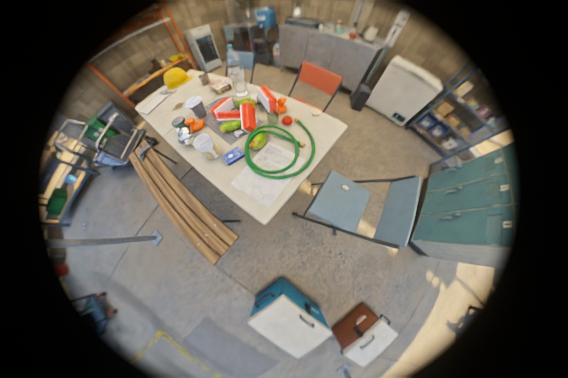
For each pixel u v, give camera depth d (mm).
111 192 1272
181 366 624
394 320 831
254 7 1276
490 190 448
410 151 1476
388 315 860
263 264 1076
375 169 1368
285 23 1163
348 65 1316
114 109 1187
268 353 771
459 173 801
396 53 1071
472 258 477
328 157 1404
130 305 830
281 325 628
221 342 797
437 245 733
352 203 775
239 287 1004
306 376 651
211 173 536
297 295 867
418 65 1008
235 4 1224
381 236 485
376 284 987
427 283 932
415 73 873
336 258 1086
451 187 843
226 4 1186
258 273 1049
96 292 799
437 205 923
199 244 711
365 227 1170
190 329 823
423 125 1403
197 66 2026
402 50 983
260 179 527
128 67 1076
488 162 510
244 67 964
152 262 1031
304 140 587
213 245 712
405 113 1373
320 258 1090
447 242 637
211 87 699
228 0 1125
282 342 581
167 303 900
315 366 701
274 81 1903
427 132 1436
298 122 609
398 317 838
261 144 532
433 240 770
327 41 1145
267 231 1167
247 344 804
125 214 1182
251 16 1399
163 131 628
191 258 1072
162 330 779
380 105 1551
